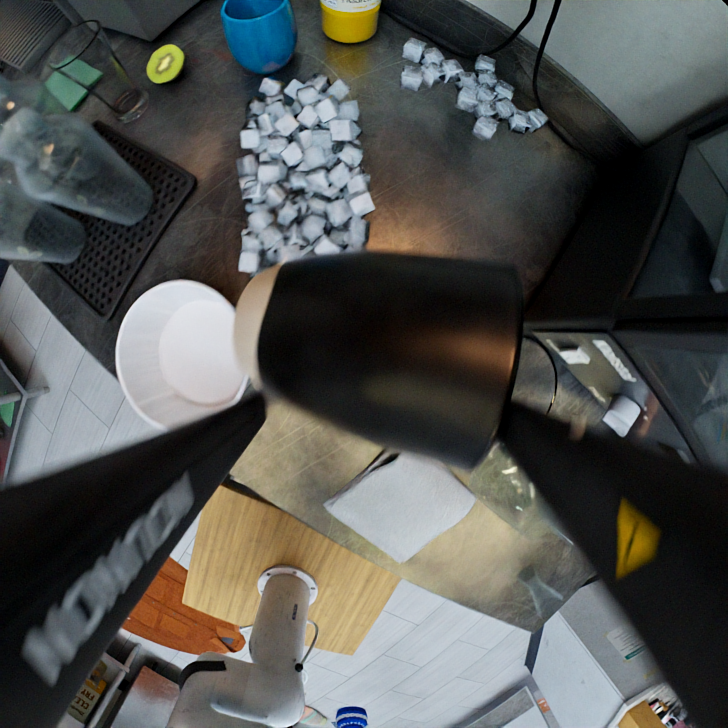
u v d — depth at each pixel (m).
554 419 0.070
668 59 0.170
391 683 1.482
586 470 0.051
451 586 0.416
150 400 0.316
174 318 0.353
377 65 0.339
